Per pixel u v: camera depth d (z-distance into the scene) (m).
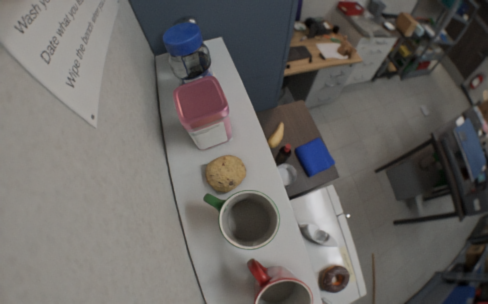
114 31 0.249
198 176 0.366
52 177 0.096
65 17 0.117
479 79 1.471
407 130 1.860
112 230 0.148
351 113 1.978
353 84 2.125
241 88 0.433
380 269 1.355
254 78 0.762
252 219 0.326
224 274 0.299
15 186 0.061
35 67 0.085
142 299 0.139
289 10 0.490
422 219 1.099
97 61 0.186
